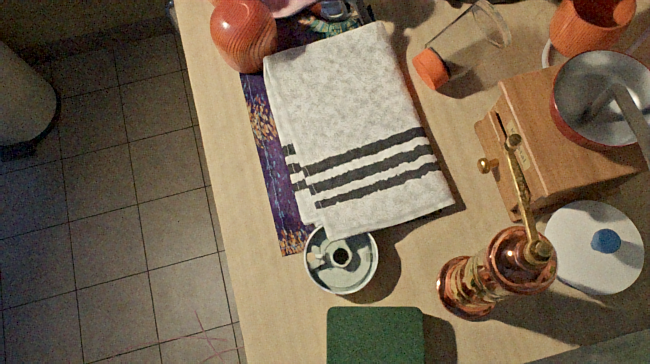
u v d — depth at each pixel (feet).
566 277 1.607
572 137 1.461
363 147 1.905
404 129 1.921
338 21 2.083
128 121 5.226
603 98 1.449
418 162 1.879
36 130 5.056
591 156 1.554
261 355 1.749
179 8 2.184
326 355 1.646
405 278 1.811
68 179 5.057
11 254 4.848
